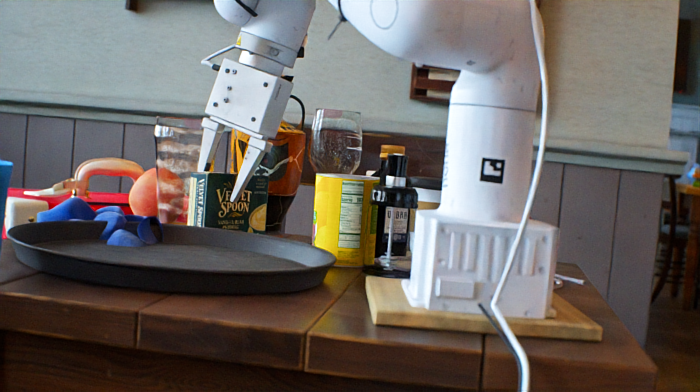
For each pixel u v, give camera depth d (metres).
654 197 3.327
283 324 0.824
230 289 0.932
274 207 1.393
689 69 8.826
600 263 3.364
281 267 1.115
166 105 3.459
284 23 1.241
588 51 3.325
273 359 0.809
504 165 0.907
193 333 0.816
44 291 0.858
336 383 0.874
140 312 0.822
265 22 1.239
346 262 1.196
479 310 0.878
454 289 0.872
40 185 3.602
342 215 1.192
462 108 0.917
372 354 0.798
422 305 0.886
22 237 1.071
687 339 5.277
